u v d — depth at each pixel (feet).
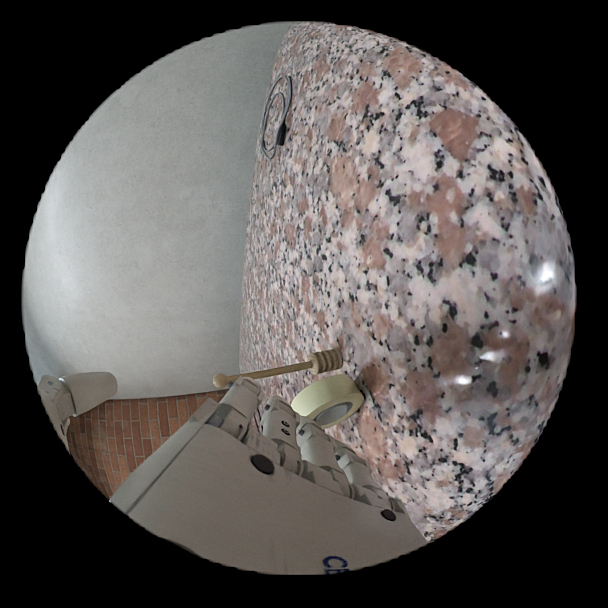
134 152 1.506
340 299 0.662
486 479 0.215
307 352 0.910
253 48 1.148
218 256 2.668
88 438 2.886
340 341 0.680
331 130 0.589
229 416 0.203
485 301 0.280
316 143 0.679
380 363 0.522
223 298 3.138
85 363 2.915
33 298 1.650
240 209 2.365
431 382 0.383
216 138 1.756
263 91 1.557
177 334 3.288
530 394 0.190
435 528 0.268
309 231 0.798
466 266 0.307
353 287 0.600
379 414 0.527
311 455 0.259
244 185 2.193
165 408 4.205
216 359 4.046
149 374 3.711
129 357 3.237
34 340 1.972
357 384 0.613
